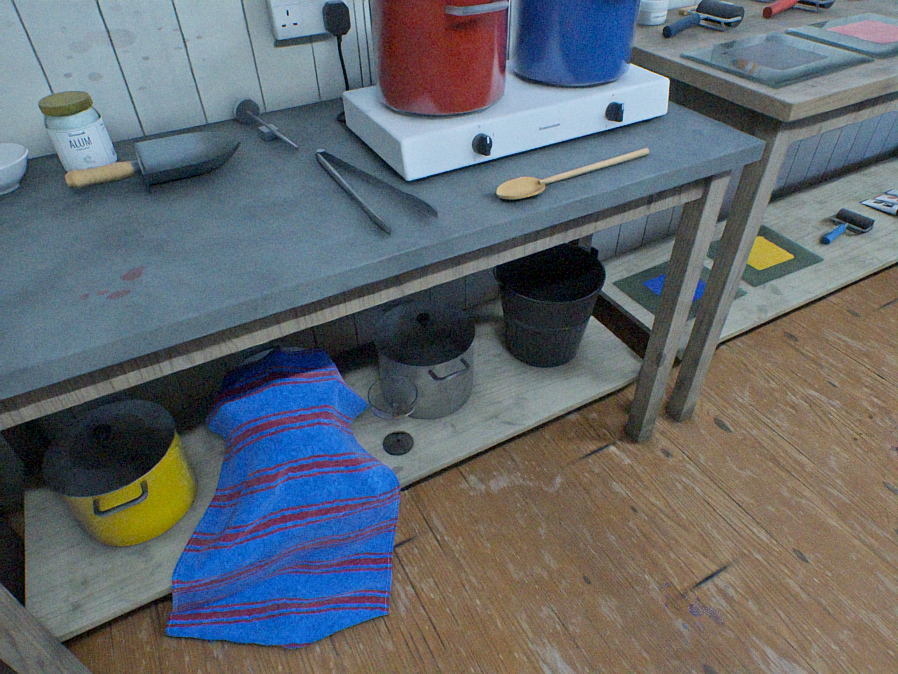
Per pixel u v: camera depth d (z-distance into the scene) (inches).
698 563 54.00
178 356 31.84
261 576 49.27
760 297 69.28
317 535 49.43
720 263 53.98
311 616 50.07
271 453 46.17
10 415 29.22
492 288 73.86
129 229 35.25
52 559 46.06
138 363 30.94
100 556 46.18
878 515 57.36
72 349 27.32
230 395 48.26
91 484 42.48
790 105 42.41
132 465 43.57
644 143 43.20
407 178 38.35
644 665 47.64
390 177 39.78
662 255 76.12
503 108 40.75
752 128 47.41
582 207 37.81
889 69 47.29
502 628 49.97
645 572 53.45
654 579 52.95
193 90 45.64
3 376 26.30
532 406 57.13
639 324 66.74
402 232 34.52
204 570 44.97
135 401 48.69
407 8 35.02
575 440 64.78
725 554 54.61
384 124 39.02
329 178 39.81
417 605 51.54
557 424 66.51
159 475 44.82
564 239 41.16
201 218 36.09
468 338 53.82
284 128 46.33
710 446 63.89
